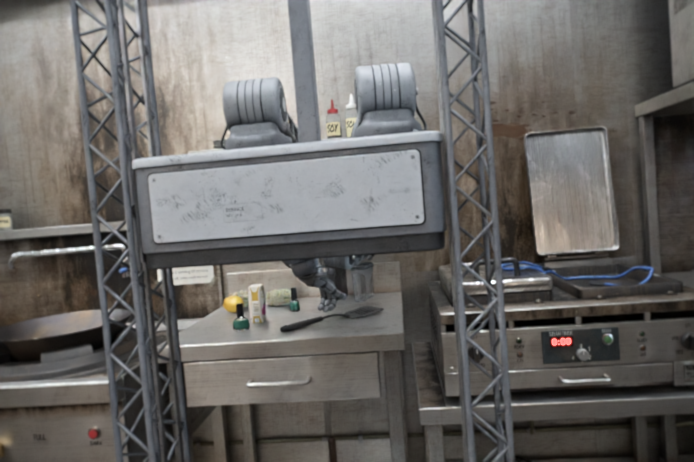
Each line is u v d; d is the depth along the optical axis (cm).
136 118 190.3
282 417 191.5
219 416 185.7
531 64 178.0
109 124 191.3
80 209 194.0
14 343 131.3
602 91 176.5
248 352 128.9
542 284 130.9
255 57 185.8
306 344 127.6
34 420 120.5
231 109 108.7
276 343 128.2
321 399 128.3
